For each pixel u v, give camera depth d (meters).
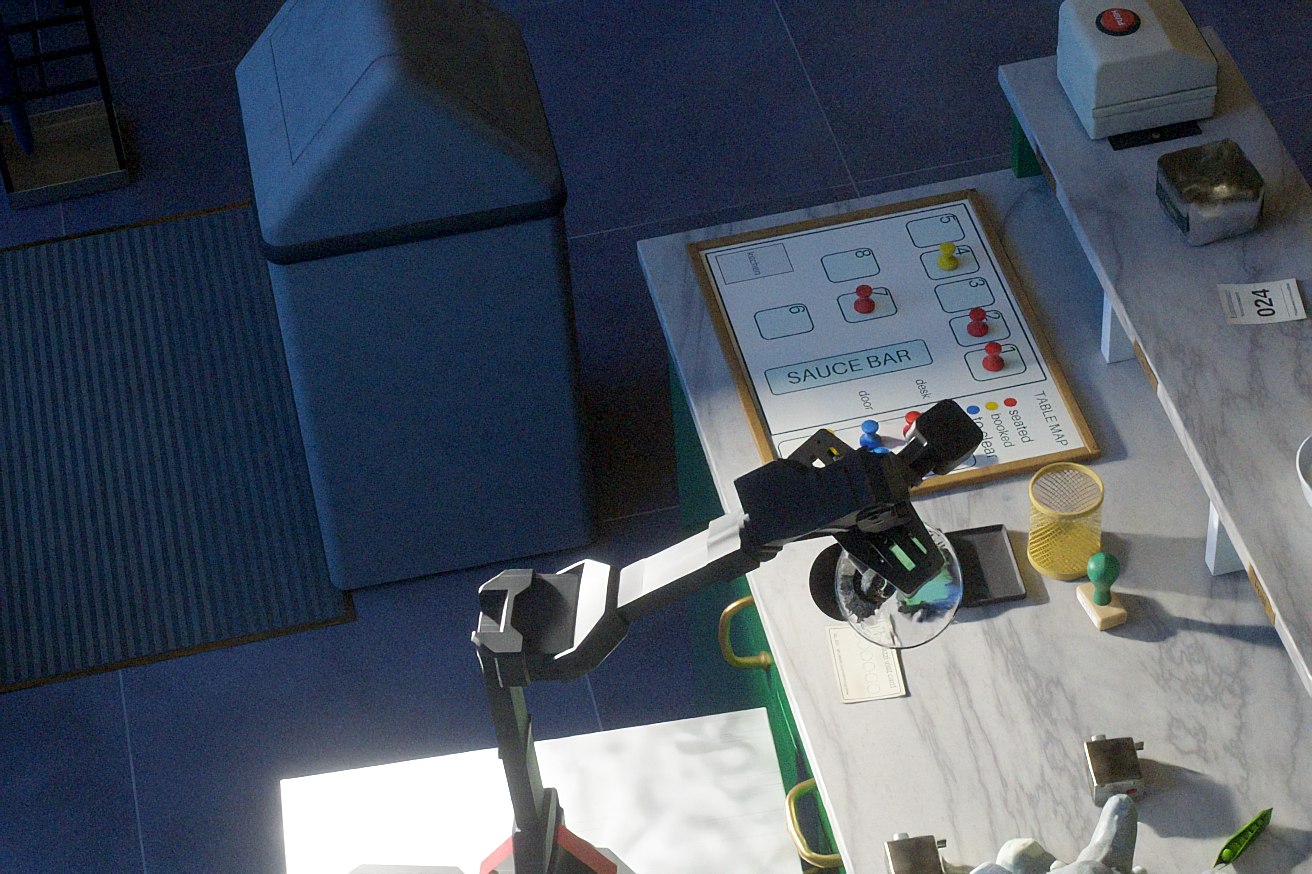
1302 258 2.989
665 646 4.019
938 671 2.821
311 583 4.140
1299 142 4.677
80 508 4.275
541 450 4.002
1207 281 2.974
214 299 4.578
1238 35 4.879
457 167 3.657
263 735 3.954
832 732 2.777
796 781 3.051
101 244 4.687
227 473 4.305
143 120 4.909
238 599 4.129
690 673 3.982
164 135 4.878
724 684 3.477
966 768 2.737
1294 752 2.725
